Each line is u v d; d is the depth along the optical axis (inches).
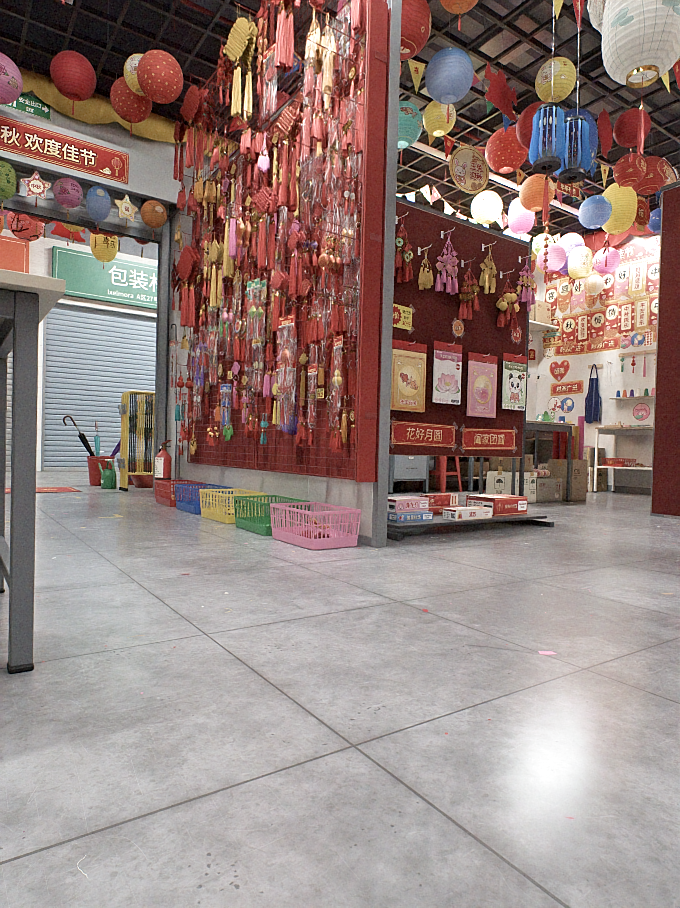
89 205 173.87
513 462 196.21
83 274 331.38
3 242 308.63
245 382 146.30
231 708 38.88
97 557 88.33
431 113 168.81
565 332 302.86
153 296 354.11
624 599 71.14
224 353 161.06
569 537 122.81
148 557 89.38
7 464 318.98
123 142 191.42
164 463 185.64
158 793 29.23
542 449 313.92
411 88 179.20
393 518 119.74
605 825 27.64
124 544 100.19
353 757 33.12
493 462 207.45
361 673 45.52
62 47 165.44
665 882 24.04
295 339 127.16
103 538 105.83
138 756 32.62
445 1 125.54
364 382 101.25
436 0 193.87
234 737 35.03
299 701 40.22
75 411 337.76
